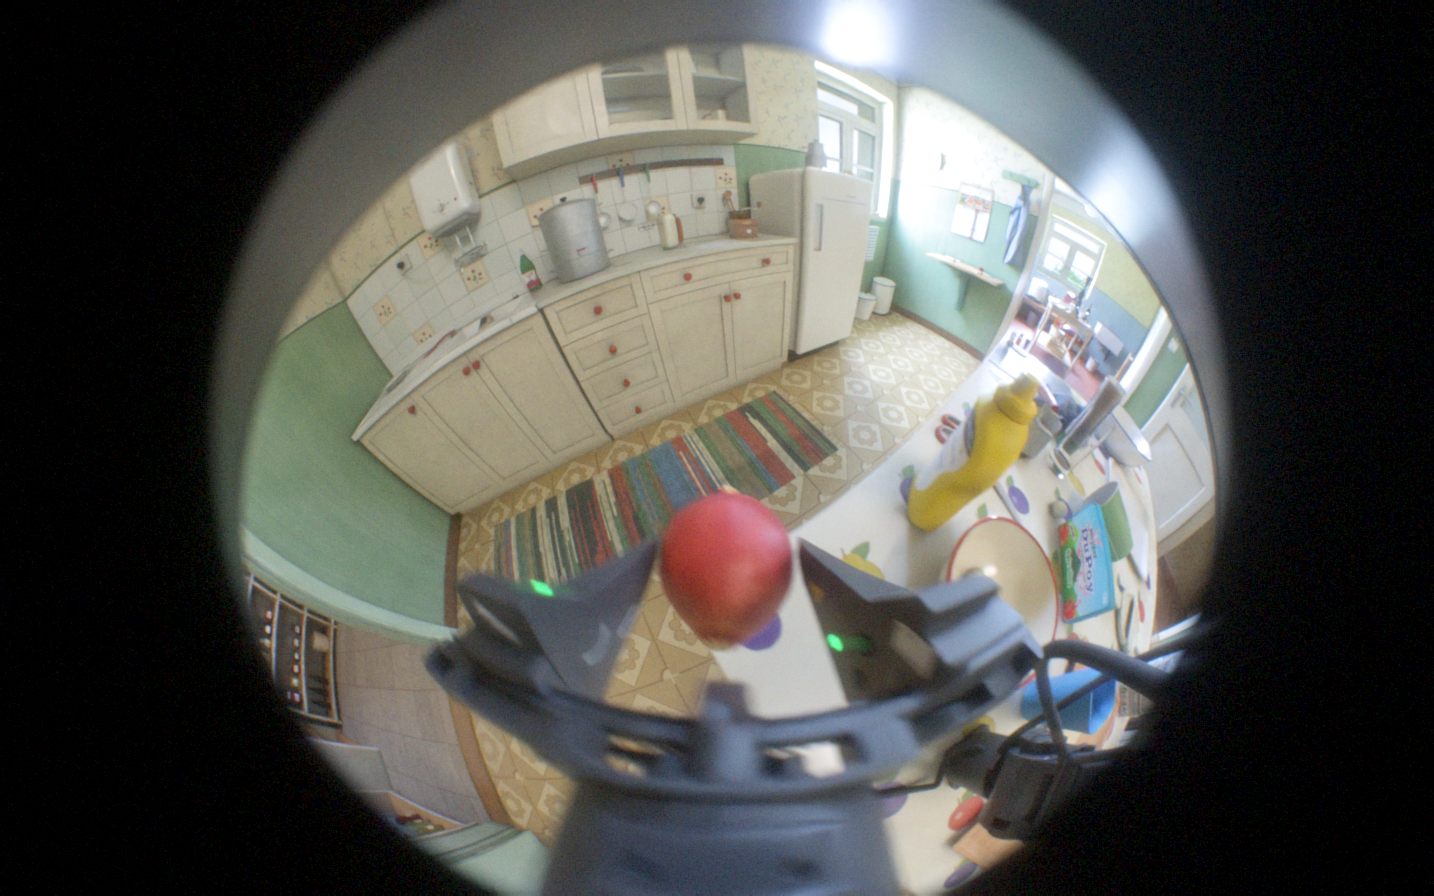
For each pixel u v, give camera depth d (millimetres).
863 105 999
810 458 1184
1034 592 107
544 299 727
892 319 2191
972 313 1528
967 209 1047
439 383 651
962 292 1494
